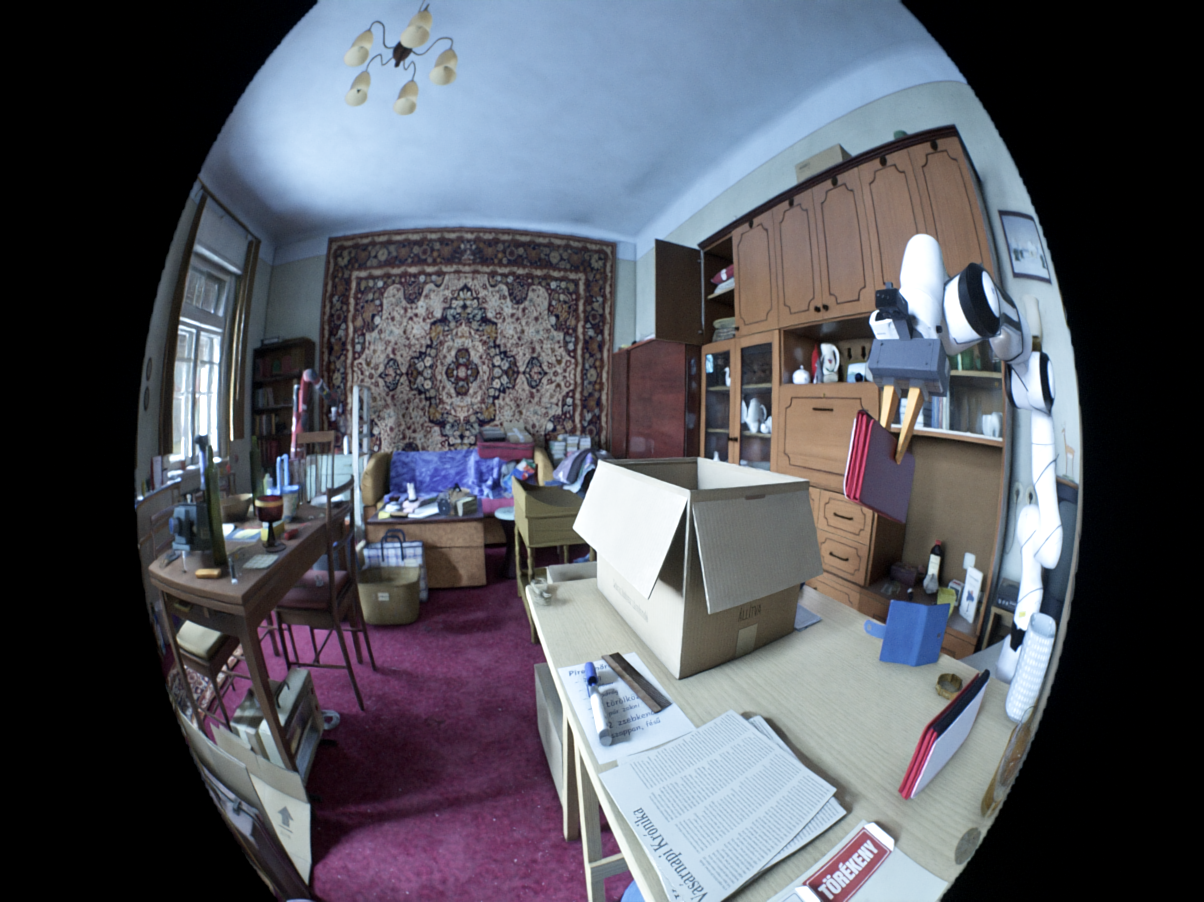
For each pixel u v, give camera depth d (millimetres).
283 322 3271
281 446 3421
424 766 1172
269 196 2104
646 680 578
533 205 3934
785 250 1877
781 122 2149
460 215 3948
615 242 4752
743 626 618
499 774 1219
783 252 1895
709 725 457
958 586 1111
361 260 3599
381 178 2797
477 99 2123
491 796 1111
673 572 587
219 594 549
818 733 417
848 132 1601
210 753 318
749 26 1375
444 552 2703
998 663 500
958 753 260
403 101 1232
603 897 717
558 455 4232
